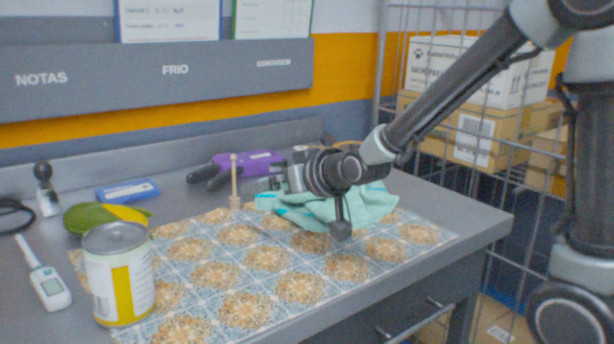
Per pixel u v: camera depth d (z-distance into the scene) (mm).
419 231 798
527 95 1144
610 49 301
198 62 997
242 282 639
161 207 860
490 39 379
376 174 536
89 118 918
